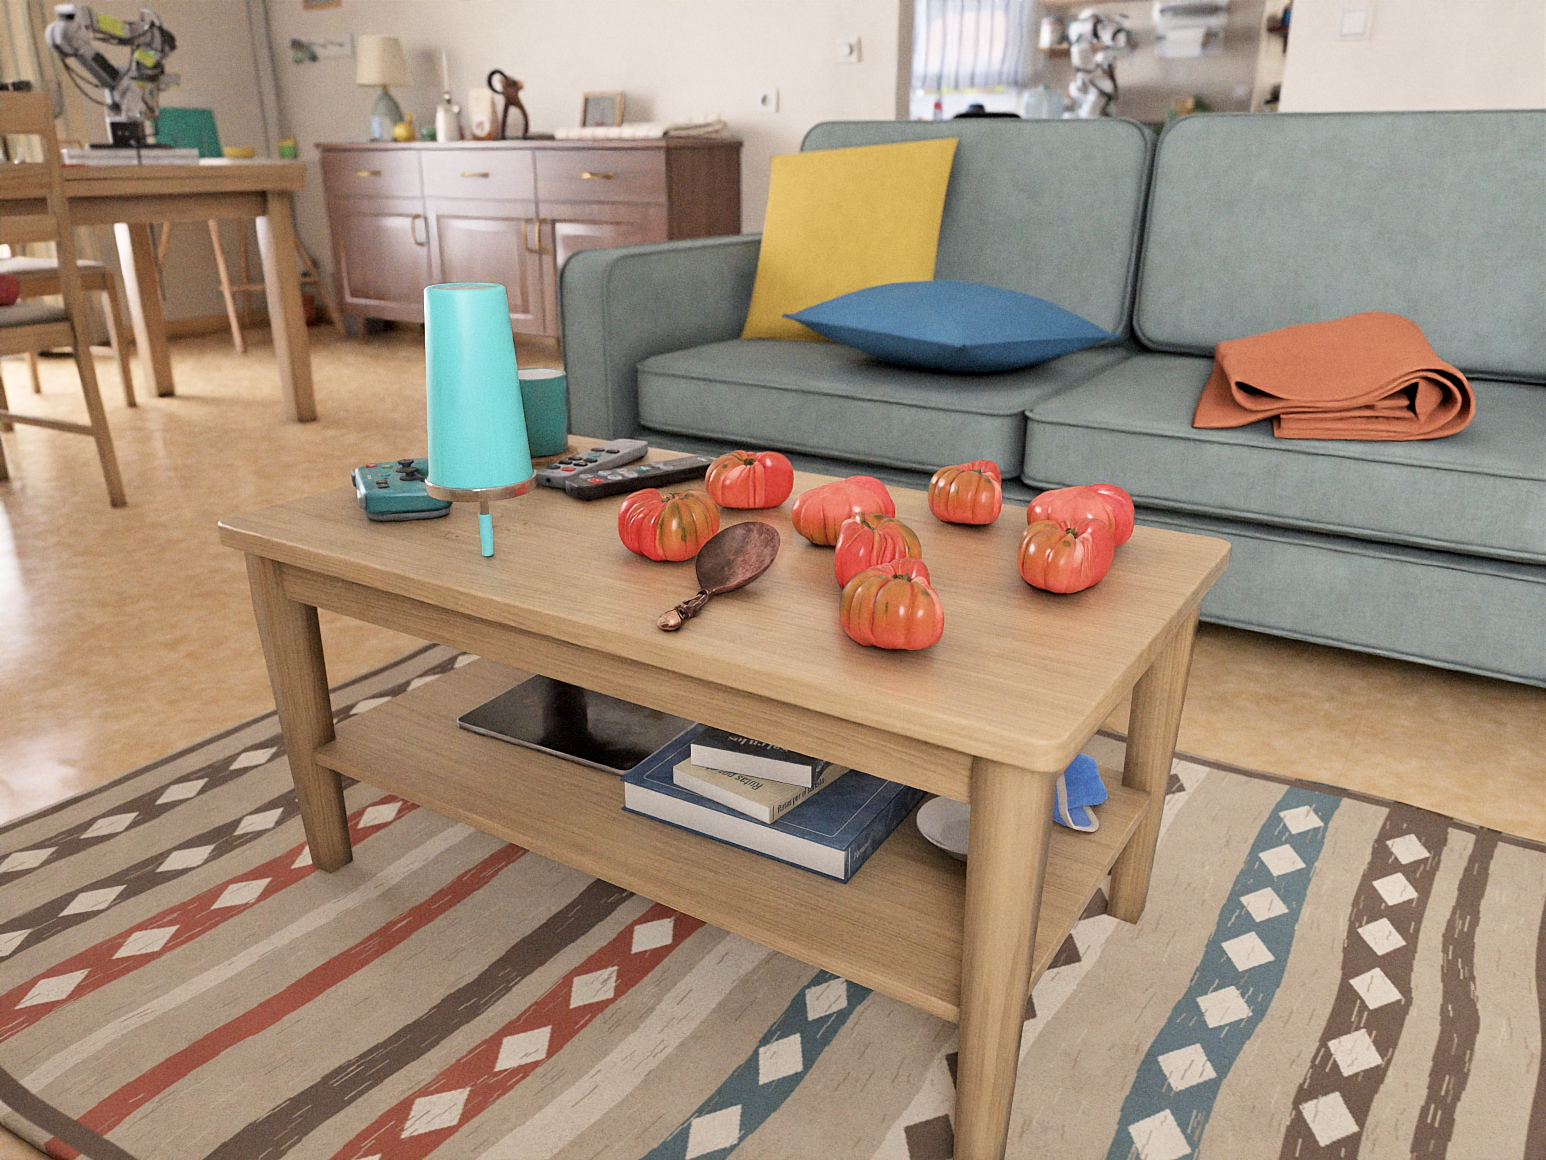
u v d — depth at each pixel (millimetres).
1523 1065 1050
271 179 3323
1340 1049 1073
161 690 1818
